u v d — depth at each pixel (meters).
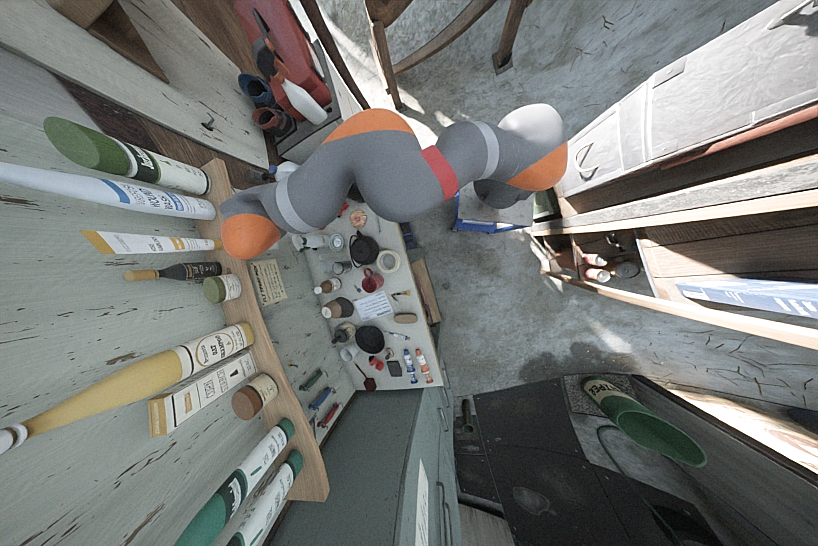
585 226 0.789
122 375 0.309
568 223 0.925
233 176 0.667
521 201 0.739
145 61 0.554
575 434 1.570
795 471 1.062
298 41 0.630
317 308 0.995
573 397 1.530
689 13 1.185
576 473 1.608
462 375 1.801
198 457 0.428
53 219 0.378
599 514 1.610
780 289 0.519
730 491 1.303
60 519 0.349
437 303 1.668
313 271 1.022
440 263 1.743
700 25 1.180
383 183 0.267
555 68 1.303
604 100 1.257
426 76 1.550
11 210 0.364
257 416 0.522
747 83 0.518
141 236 0.370
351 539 0.470
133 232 0.420
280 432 0.457
